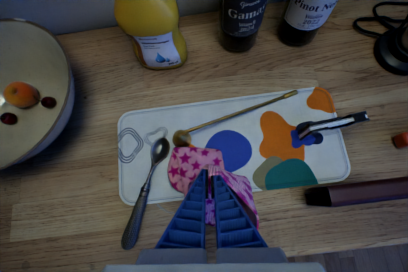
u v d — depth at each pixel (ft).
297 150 1.295
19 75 1.467
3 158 1.261
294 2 1.196
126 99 1.454
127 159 1.347
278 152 1.300
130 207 1.289
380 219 1.192
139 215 1.212
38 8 1.406
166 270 0.258
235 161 1.303
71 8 1.433
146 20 1.077
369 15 1.488
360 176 1.250
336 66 1.416
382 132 1.300
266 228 1.217
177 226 0.412
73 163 1.373
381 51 1.376
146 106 1.433
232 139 1.335
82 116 1.445
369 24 1.472
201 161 1.276
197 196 0.497
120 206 1.294
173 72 1.479
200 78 1.456
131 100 1.450
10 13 1.417
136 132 1.384
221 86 1.433
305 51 1.455
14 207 1.332
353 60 1.419
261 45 1.485
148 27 1.112
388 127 1.305
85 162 1.370
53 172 1.368
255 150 1.311
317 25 1.280
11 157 1.269
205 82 1.447
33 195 1.342
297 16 1.241
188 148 1.287
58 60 1.347
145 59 1.376
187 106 1.404
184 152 1.277
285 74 1.425
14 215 1.320
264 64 1.451
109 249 1.242
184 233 0.372
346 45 1.446
